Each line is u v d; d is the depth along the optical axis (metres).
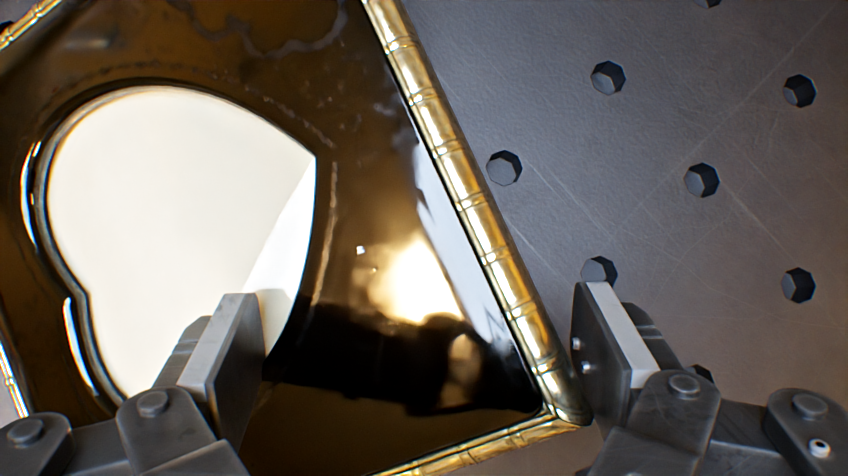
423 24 0.237
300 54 0.145
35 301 0.178
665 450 0.091
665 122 0.236
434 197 0.137
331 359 0.147
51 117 0.172
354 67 0.141
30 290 0.179
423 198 0.137
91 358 0.176
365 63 0.140
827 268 0.232
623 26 0.240
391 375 0.142
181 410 0.109
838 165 0.237
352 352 0.145
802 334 0.229
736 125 0.237
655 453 0.090
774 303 0.230
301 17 0.144
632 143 0.235
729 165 0.235
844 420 0.103
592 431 0.222
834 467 0.094
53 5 0.170
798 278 0.240
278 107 0.148
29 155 0.176
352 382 0.146
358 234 0.143
